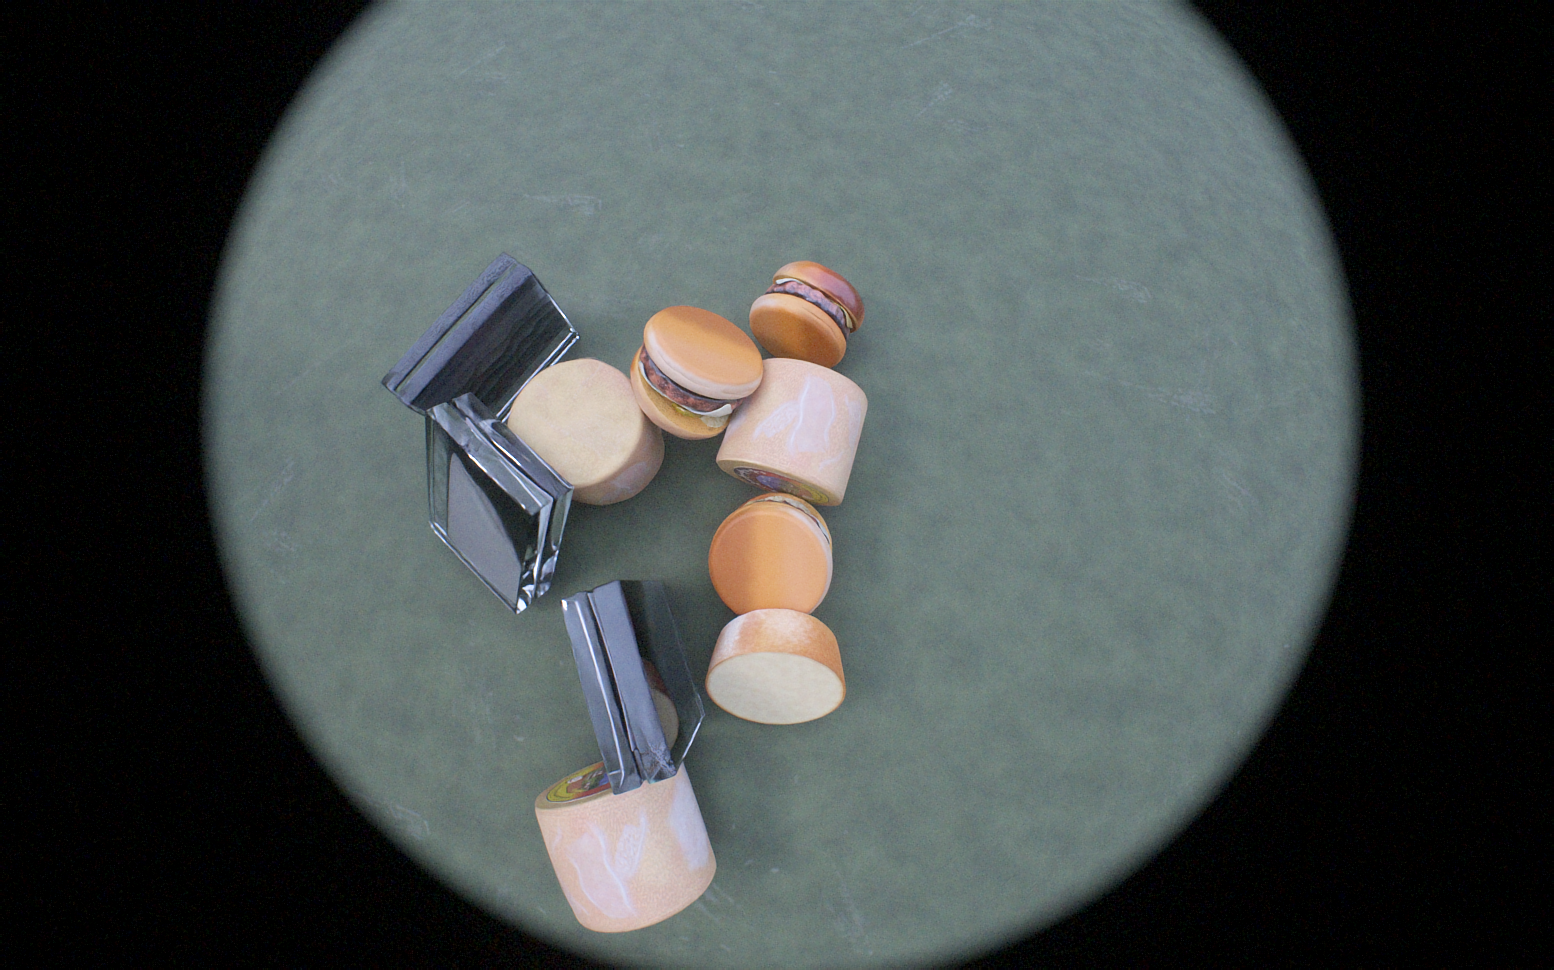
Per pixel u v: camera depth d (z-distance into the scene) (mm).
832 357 487
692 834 339
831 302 470
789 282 474
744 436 416
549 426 418
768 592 406
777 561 404
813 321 456
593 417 422
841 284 471
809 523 404
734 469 444
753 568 407
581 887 297
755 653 364
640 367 399
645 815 321
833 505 459
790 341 498
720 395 387
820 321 457
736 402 414
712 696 399
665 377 388
